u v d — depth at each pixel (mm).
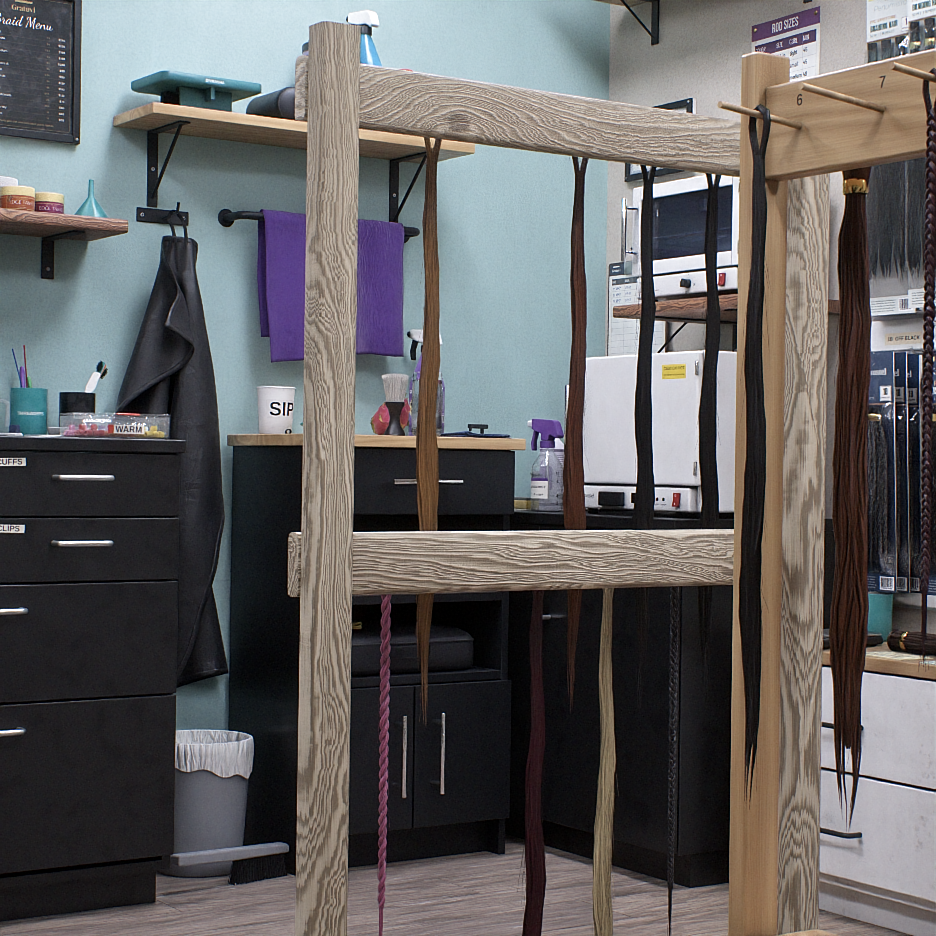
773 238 1670
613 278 4698
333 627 1709
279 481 3989
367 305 4276
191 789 3866
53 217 3747
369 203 4377
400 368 4427
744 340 1666
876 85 1553
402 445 3970
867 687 3529
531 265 4631
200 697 4152
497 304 4577
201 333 4015
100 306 4016
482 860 4094
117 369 4038
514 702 4265
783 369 1678
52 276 3950
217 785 3878
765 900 1672
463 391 4525
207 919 3531
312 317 1710
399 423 4065
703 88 4462
